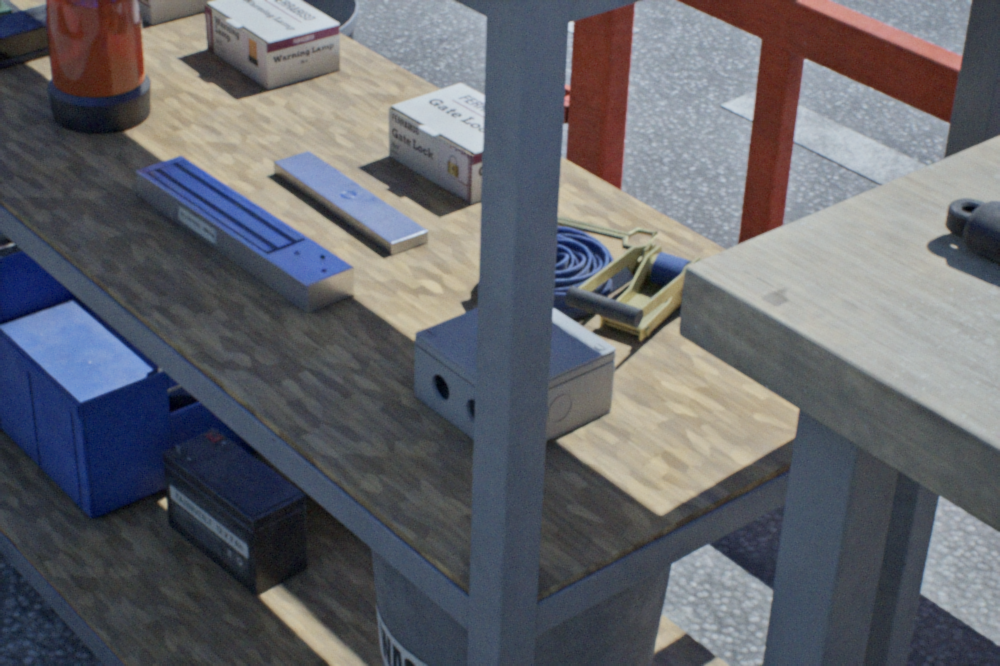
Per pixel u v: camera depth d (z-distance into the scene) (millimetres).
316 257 1489
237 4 1868
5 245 2633
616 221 1611
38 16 1867
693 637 1974
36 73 1832
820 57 1963
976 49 1268
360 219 1575
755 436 1343
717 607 2016
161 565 1861
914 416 794
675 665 1760
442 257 1549
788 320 843
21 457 2007
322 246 1558
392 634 1525
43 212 1593
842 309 853
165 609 1805
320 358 1413
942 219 930
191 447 1873
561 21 967
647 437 1338
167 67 1853
